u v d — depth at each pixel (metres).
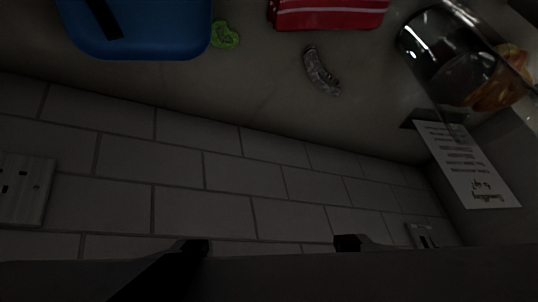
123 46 0.430
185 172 0.476
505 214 0.674
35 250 0.322
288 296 0.077
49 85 0.450
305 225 0.529
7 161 0.352
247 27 0.446
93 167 0.409
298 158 0.628
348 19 0.441
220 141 0.551
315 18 0.434
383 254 0.099
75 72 0.451
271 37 0.465
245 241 0.454
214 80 0.508
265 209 0.508
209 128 0.557
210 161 0.513
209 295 0.079
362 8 0.434
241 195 0.501
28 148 0.382
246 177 0.530
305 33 0.470
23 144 0.382
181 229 0.417
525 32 0.545
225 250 0.429
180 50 0.447
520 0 0.457
